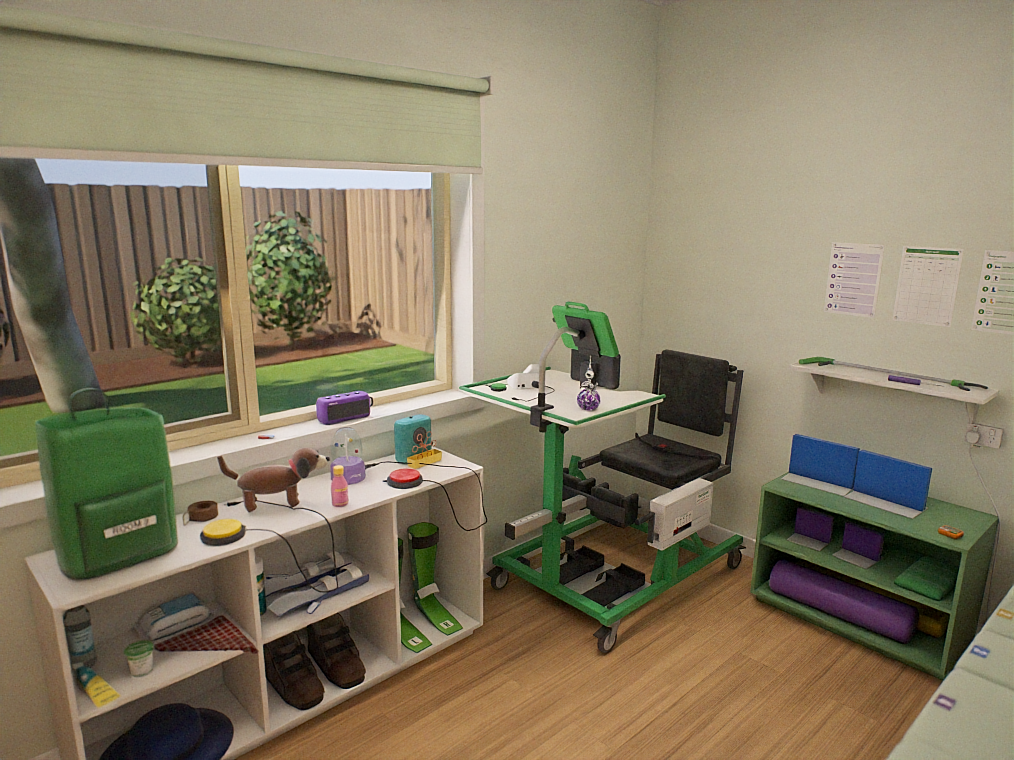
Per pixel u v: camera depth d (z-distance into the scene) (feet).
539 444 11.242
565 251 10.797
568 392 9.188
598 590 10.100
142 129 6.449
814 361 10.042
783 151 10.170
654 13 11.145
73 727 5.999
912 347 9.368
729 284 11.135
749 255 10.812
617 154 11.187
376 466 8.758
